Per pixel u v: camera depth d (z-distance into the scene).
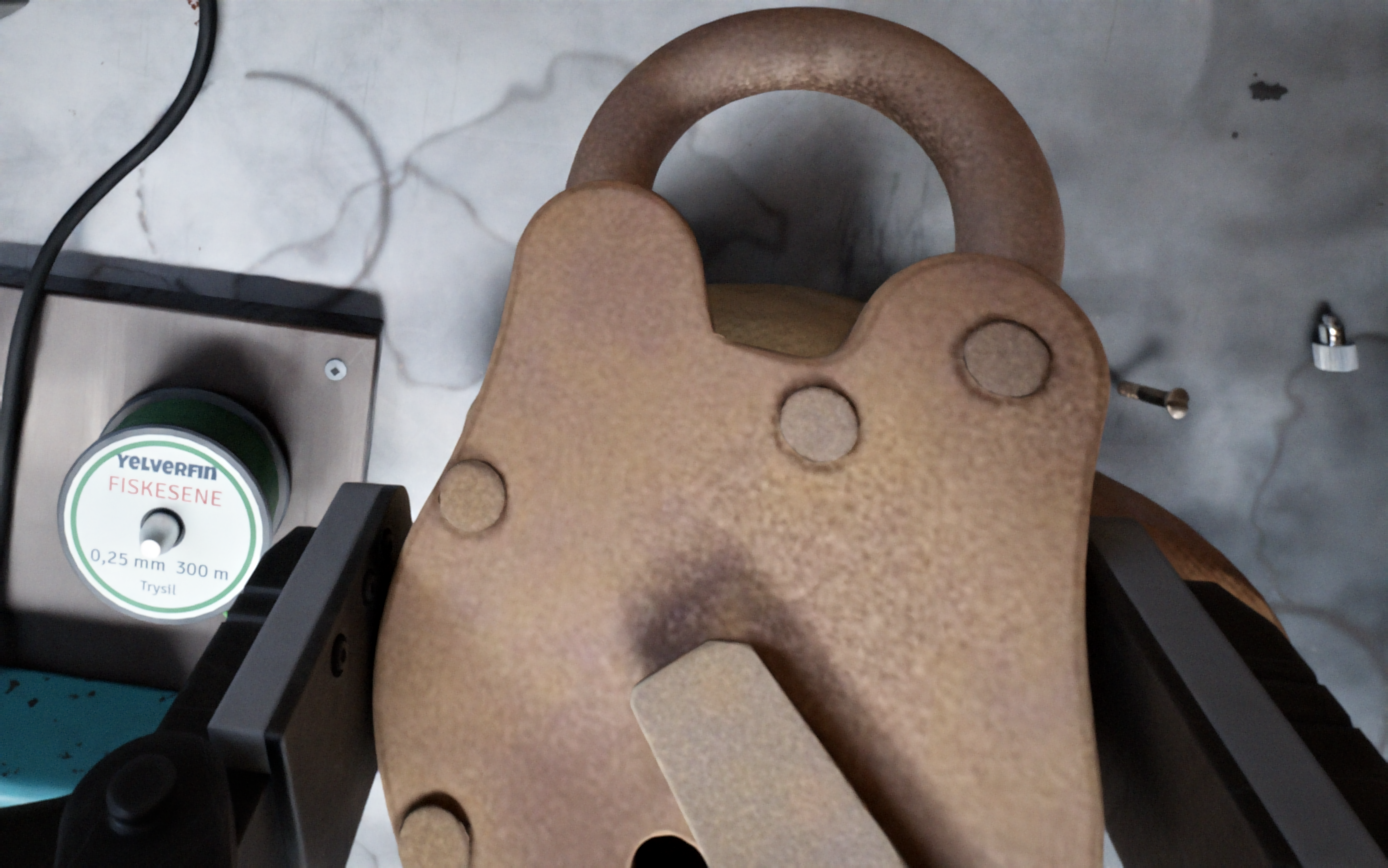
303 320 0.326
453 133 0.326
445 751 0.090
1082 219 0.320
